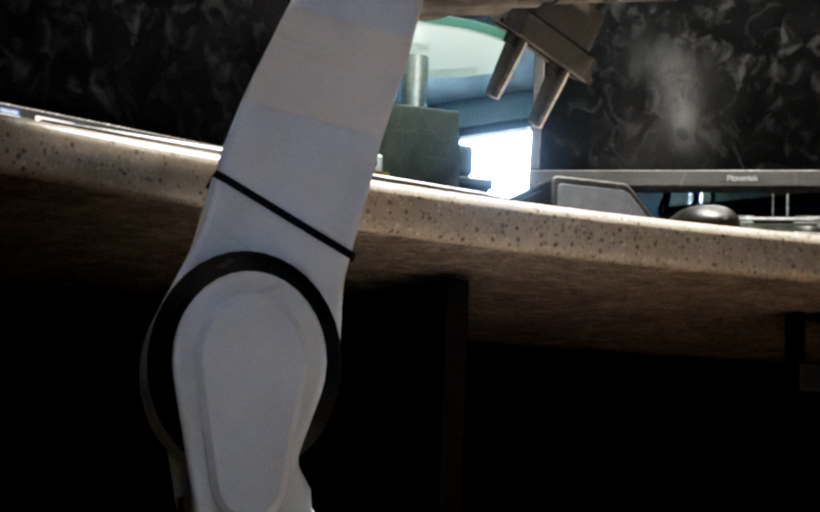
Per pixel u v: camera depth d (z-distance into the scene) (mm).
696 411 2517
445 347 1821
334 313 1404
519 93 11034
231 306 1338
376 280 1918
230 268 1371
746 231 1773
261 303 1343
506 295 1986
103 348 2257
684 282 1833
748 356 2474
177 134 2028
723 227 1768
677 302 1980
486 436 2448
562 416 2479
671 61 2367
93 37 1976
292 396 1340
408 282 1922
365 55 1408
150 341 1364
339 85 1412
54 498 2211
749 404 2527
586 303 2021
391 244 1682
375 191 1619
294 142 1412
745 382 2530
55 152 1449
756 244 1772
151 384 1360
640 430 2501
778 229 2197
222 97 2072
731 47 2356
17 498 2187
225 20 2088
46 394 2216
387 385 1938
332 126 1419
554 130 2373
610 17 2403
